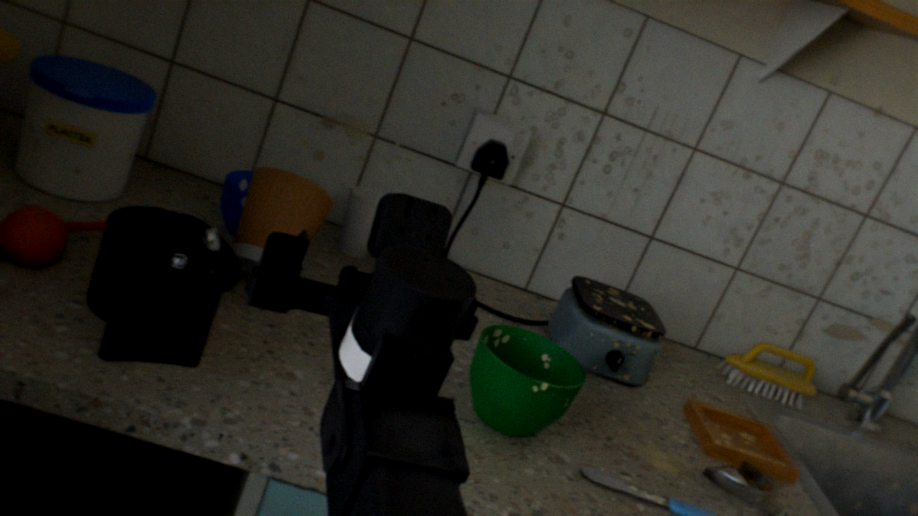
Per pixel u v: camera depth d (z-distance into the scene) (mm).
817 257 1405
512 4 1245
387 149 1308
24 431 1426
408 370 525
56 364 777
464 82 1280
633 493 940
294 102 1277
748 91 1305
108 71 1130
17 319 816
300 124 1289
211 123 1282
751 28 1288
